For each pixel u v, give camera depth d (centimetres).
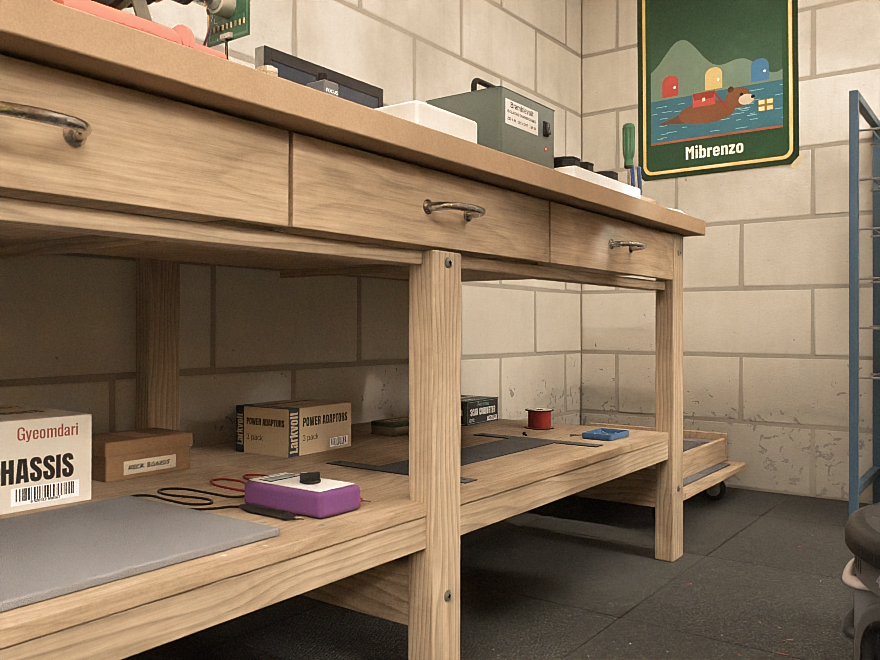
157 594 75.9
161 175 75.1
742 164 269.2
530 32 273.0
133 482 124.2
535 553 191.6
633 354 292.0
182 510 101.1
